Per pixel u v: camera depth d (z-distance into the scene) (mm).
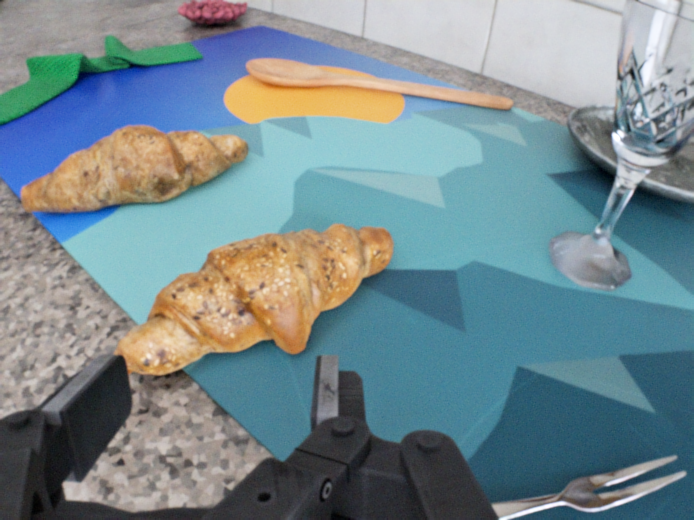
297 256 232
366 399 226
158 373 215
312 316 234
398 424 216
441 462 93
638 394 234
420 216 342
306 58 593
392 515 99
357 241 265
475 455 206
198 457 202
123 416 144
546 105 538
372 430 213
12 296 264
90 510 80
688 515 185
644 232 347
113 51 526
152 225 316
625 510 187
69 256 293
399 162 400
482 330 263
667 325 273
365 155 405
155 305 224
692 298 293
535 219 349
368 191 363
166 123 433
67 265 287
